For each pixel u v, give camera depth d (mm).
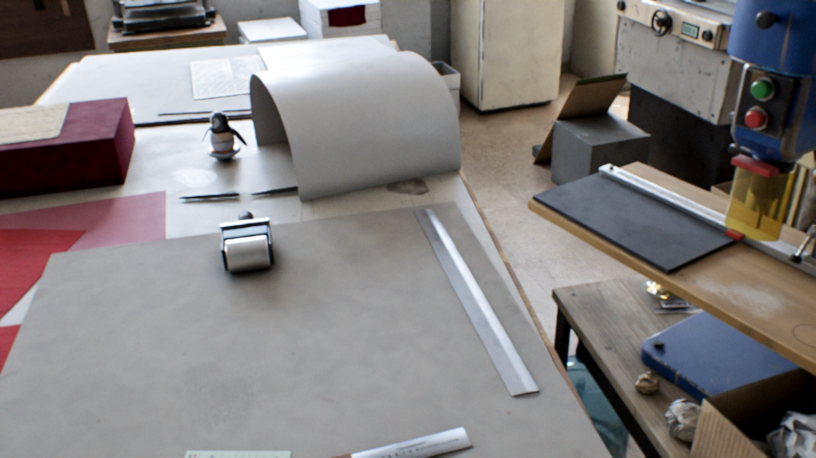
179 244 1507
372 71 1768
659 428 1079
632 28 3573
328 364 1153
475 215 1581
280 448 1000
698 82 3183
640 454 2122
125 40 3775
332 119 1643
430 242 1478
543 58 4507
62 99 2346
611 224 1164
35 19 4067
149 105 2265
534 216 3421
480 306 1272
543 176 3803
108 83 2482
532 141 4224
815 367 870
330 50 2650
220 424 1044
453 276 1361
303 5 4162
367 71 1768
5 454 1008
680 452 1037
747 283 1019
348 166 1672
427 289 1331
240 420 1050
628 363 1209
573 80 5185
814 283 1013
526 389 1082
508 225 3353
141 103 2285
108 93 2385
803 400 1030
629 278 1432
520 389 1084
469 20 4462
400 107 1694
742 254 1086
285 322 1256
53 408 1086
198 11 3982
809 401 1020
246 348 1196
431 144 1729
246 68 2550
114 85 2460
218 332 1237
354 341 1203
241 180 1782
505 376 1111
